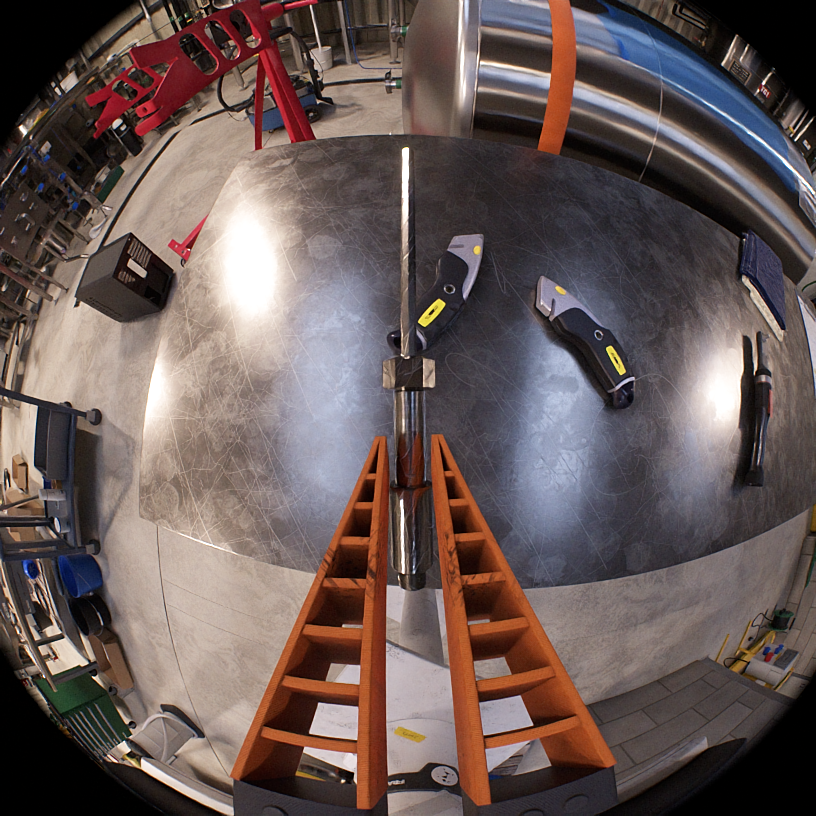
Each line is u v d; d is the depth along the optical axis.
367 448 0.293
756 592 0.931
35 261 0.865
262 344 0.313
